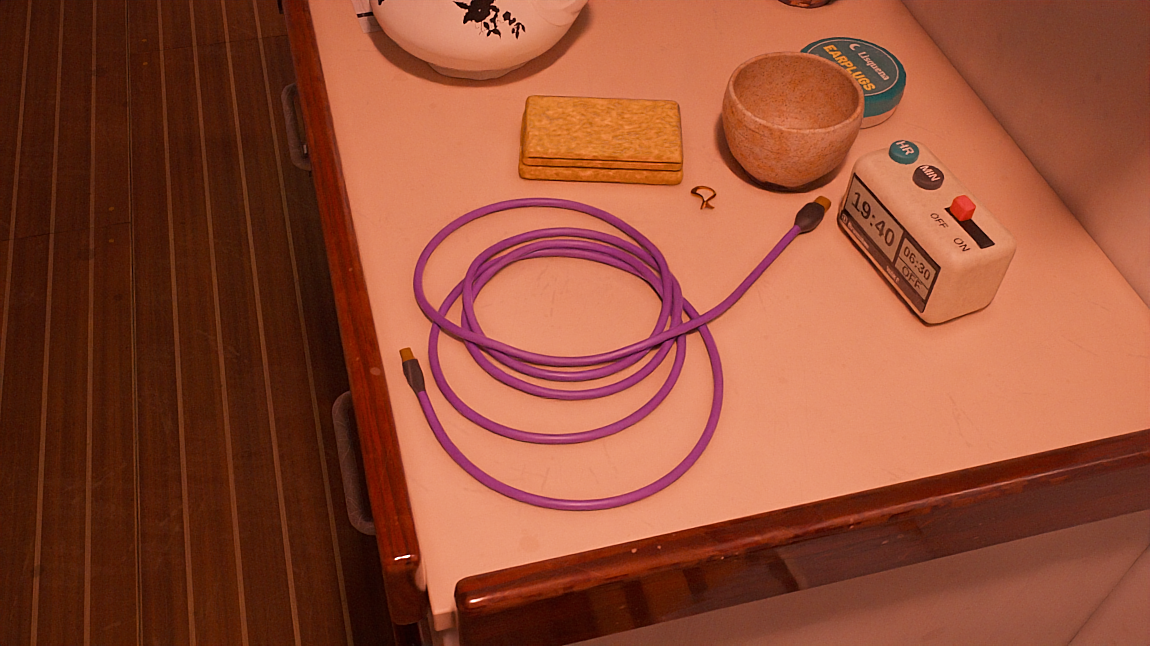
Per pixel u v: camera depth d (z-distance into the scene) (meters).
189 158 2.089
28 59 2.271
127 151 2.097
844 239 0.735
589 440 0.621
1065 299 0.706
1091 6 0.708
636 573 0.534
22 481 1.618
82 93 2.205
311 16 0.829
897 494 0.565
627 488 0.603
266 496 1.614
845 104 0.757
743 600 0.584
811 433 0.631
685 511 0.595
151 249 1.932
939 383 0.658
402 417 0.630
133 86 2.225
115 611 1.490
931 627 0.749
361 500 0.757
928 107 0.831
